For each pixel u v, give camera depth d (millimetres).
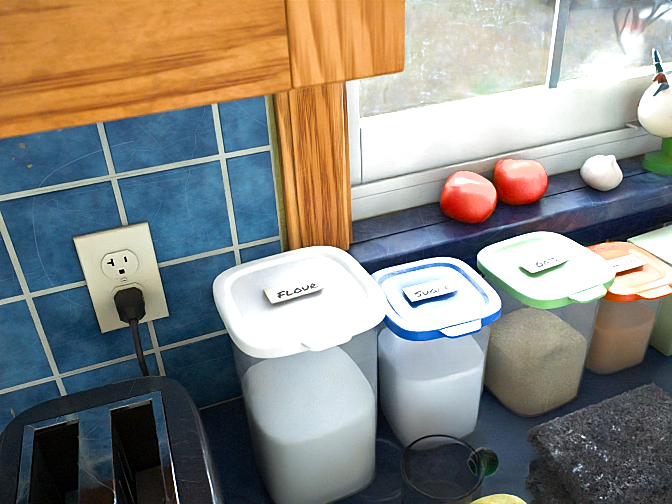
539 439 535
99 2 237
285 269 602
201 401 748
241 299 562
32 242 585
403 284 658
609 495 487
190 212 629
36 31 234
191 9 250
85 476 437
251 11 259
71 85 247
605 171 793
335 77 286
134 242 617
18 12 229
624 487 489
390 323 600
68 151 559
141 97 259
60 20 235
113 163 579
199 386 736
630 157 900
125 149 577
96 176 578
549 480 538
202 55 260
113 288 631
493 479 646
